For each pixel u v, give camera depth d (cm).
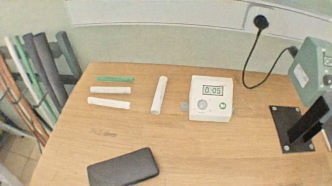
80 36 55.3
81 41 56.9
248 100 49.4
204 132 42.5
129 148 39.6
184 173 35.5
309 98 31.2
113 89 50.3
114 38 55.2
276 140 39.8
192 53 57.0
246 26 41.3
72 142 40.0
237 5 39.1
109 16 45.0
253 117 45.2
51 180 32.7
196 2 40.1
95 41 56.6
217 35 50.8
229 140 40.7
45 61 48.7
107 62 62.2
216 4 39.8
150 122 44.7
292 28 40.6
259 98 49.9
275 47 50.5
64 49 53.9
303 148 36.6
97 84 54.4
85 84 54.4
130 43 56.3
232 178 34.1
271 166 35.2
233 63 58.1
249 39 50.1
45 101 65.7
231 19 42.3
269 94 51.0
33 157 117.7
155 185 33.7
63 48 53.6
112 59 62.3
